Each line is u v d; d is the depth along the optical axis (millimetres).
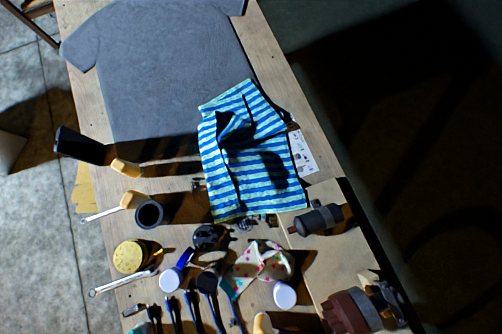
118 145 674
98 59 753
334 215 516
